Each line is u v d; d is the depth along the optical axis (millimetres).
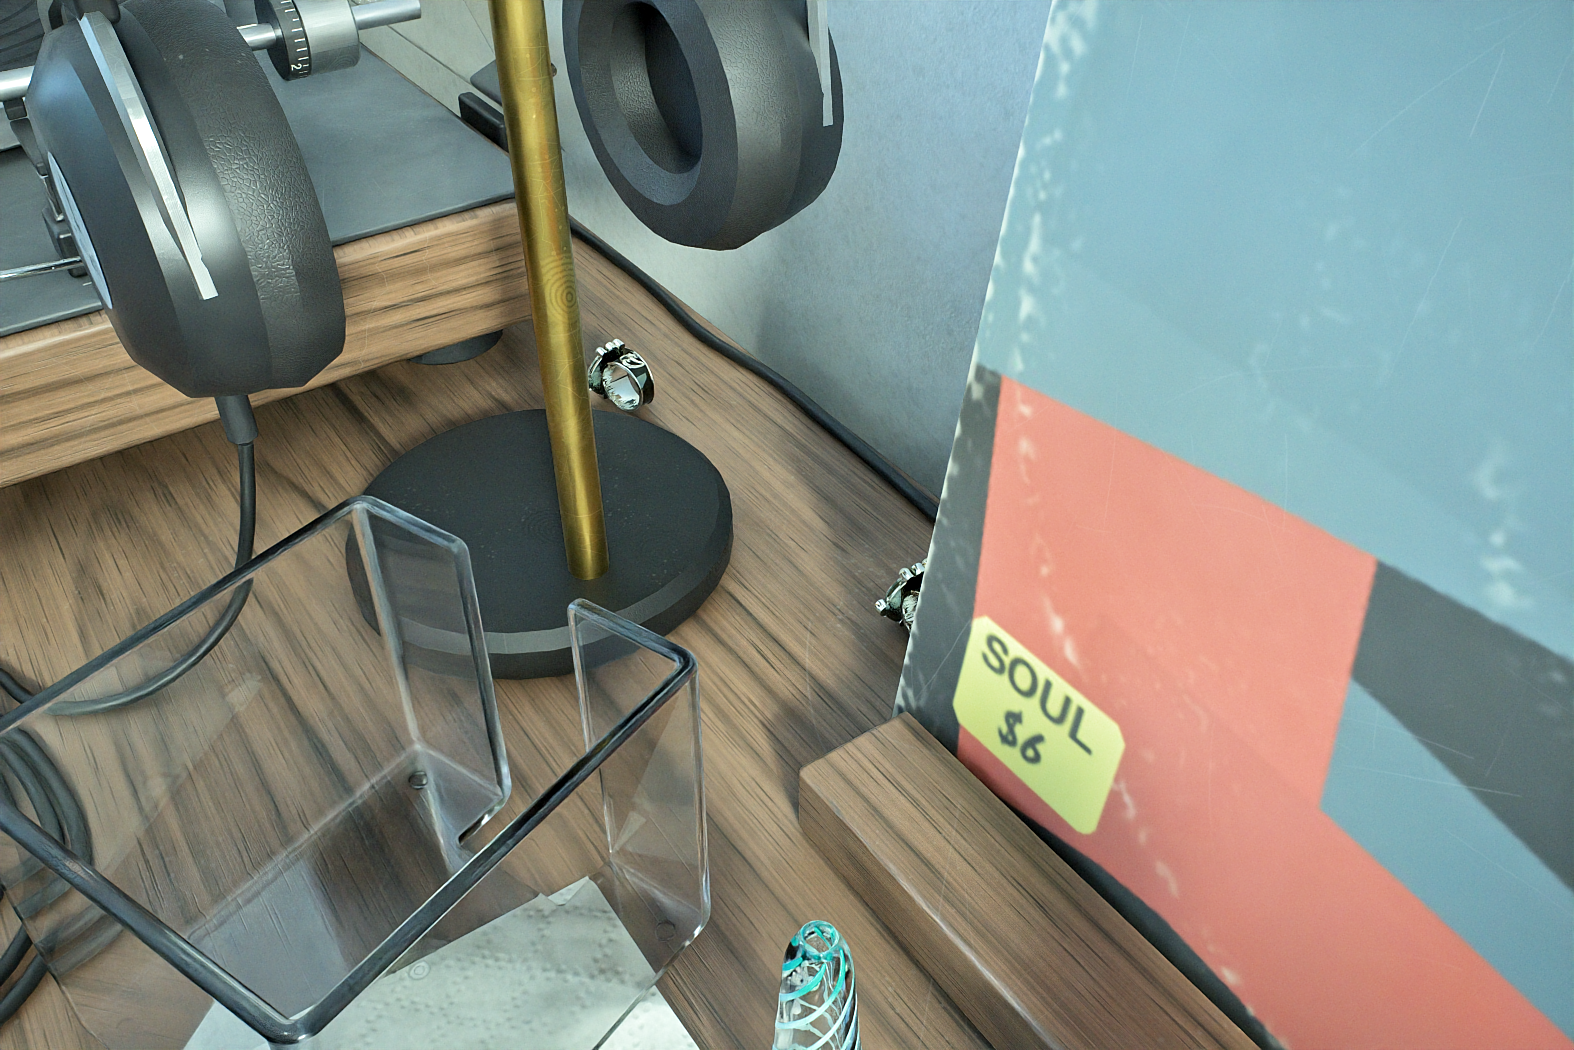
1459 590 211
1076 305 263
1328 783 239
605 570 385
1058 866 296
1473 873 220
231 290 277
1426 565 214
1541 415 194
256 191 273
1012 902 288
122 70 259
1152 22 234
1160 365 249
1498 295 196
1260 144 222
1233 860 262
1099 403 264
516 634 366
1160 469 255
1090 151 252
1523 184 189
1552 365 192
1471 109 193
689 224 370
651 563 388
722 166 344
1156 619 264
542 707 365
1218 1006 274
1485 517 205
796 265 570
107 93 269
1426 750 222
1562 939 210
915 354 520
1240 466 240
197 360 287
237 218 273
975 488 299
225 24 287
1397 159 203
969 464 299
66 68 274
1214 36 224
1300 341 224
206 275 274
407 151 497
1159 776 273
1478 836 217
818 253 552
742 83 329
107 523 431
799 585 405
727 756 351
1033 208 267
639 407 474
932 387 519
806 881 319
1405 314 208
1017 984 273
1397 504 216
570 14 384
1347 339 217
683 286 668
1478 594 208
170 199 265
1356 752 233
